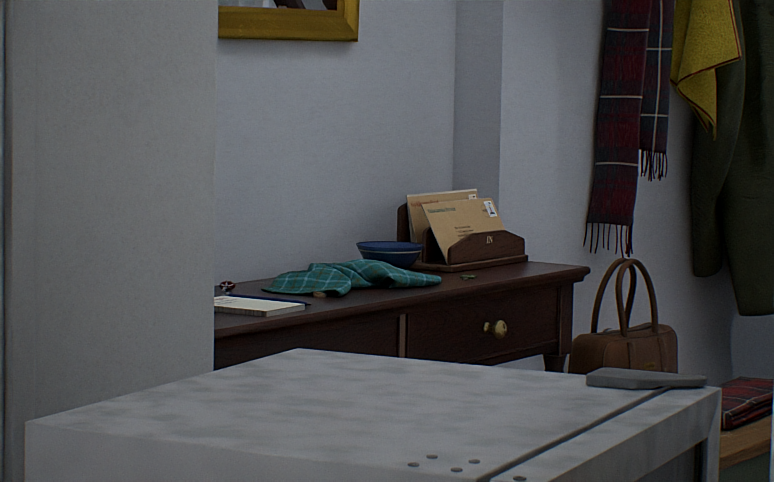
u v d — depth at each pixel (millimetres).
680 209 4198
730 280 4444
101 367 2201
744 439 3695
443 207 3330
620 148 3823
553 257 3743
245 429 1595
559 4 3700
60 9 2108
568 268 3349
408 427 1618
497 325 3136
